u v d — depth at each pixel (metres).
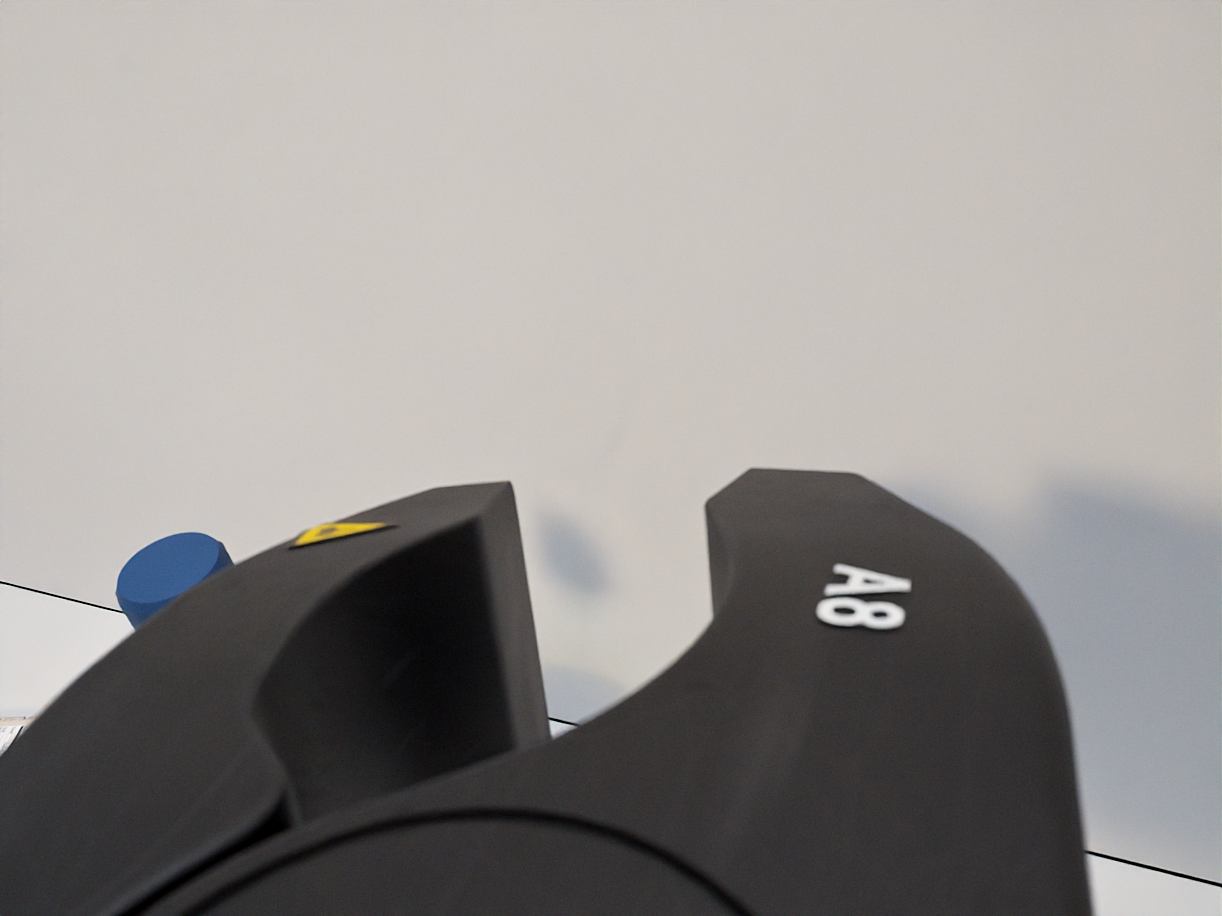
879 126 0.228
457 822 0.052
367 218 0.304
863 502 0.101
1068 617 0.300
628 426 0.318
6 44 0.314
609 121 0.253
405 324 0.327
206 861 0.052
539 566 0.384
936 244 0.241
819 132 0.234
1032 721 0.055
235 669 0.071
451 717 0.105
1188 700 0.304
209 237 0.335
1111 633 0.298
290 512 0.426
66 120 0.325
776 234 0.255
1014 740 0.053
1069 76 0.207
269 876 0.050
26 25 0.306
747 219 0.256
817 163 0.239
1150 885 0.356
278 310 0.346
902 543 0.083
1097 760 0.336
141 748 0.062
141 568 0.214
